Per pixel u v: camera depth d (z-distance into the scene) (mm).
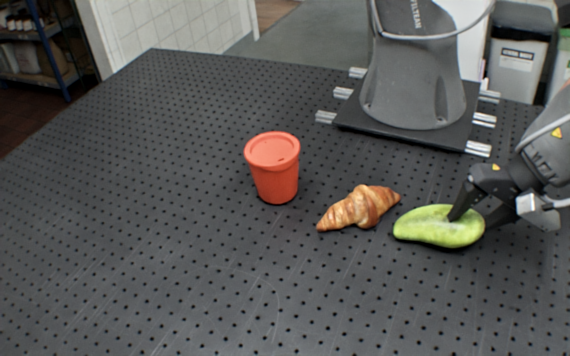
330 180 841
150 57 1392
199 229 785
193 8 2732
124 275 723
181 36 2705
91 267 744
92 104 1202
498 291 610
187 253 745
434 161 846
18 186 954
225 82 1188
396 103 876
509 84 2160
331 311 628
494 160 827
